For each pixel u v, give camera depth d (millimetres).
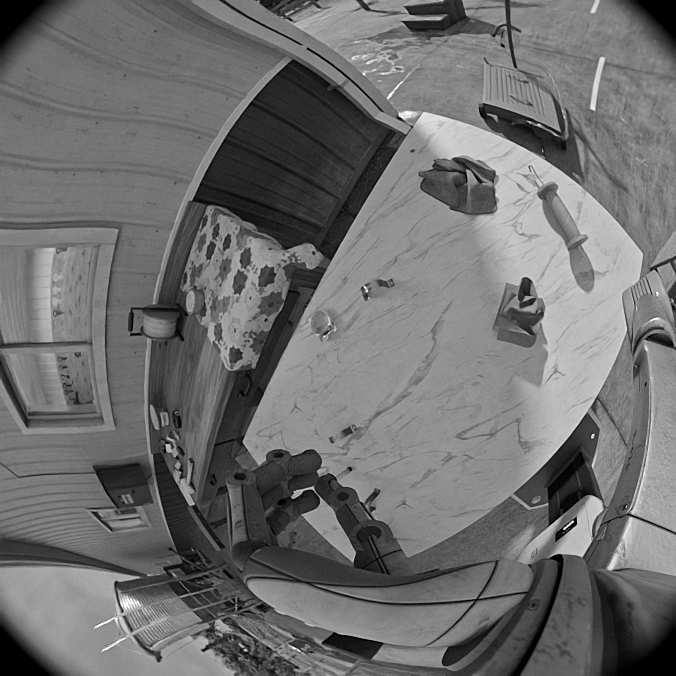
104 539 1193
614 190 438
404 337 586
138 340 1090
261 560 57
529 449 408
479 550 1004
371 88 976
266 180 1114
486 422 475
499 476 443
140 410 1315
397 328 595
